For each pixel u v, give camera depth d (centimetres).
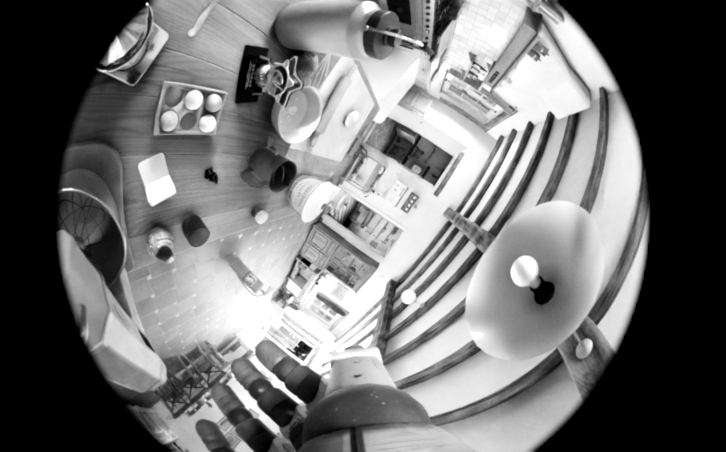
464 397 61.9
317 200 81.8
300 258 467.6
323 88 56.1
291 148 65.7
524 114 150.7
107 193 6.8
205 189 39.3
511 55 62.9
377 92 117.9
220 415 128.4
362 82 73.6
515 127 196.6
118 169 10.3
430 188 363.3
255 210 66.0
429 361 130.7
